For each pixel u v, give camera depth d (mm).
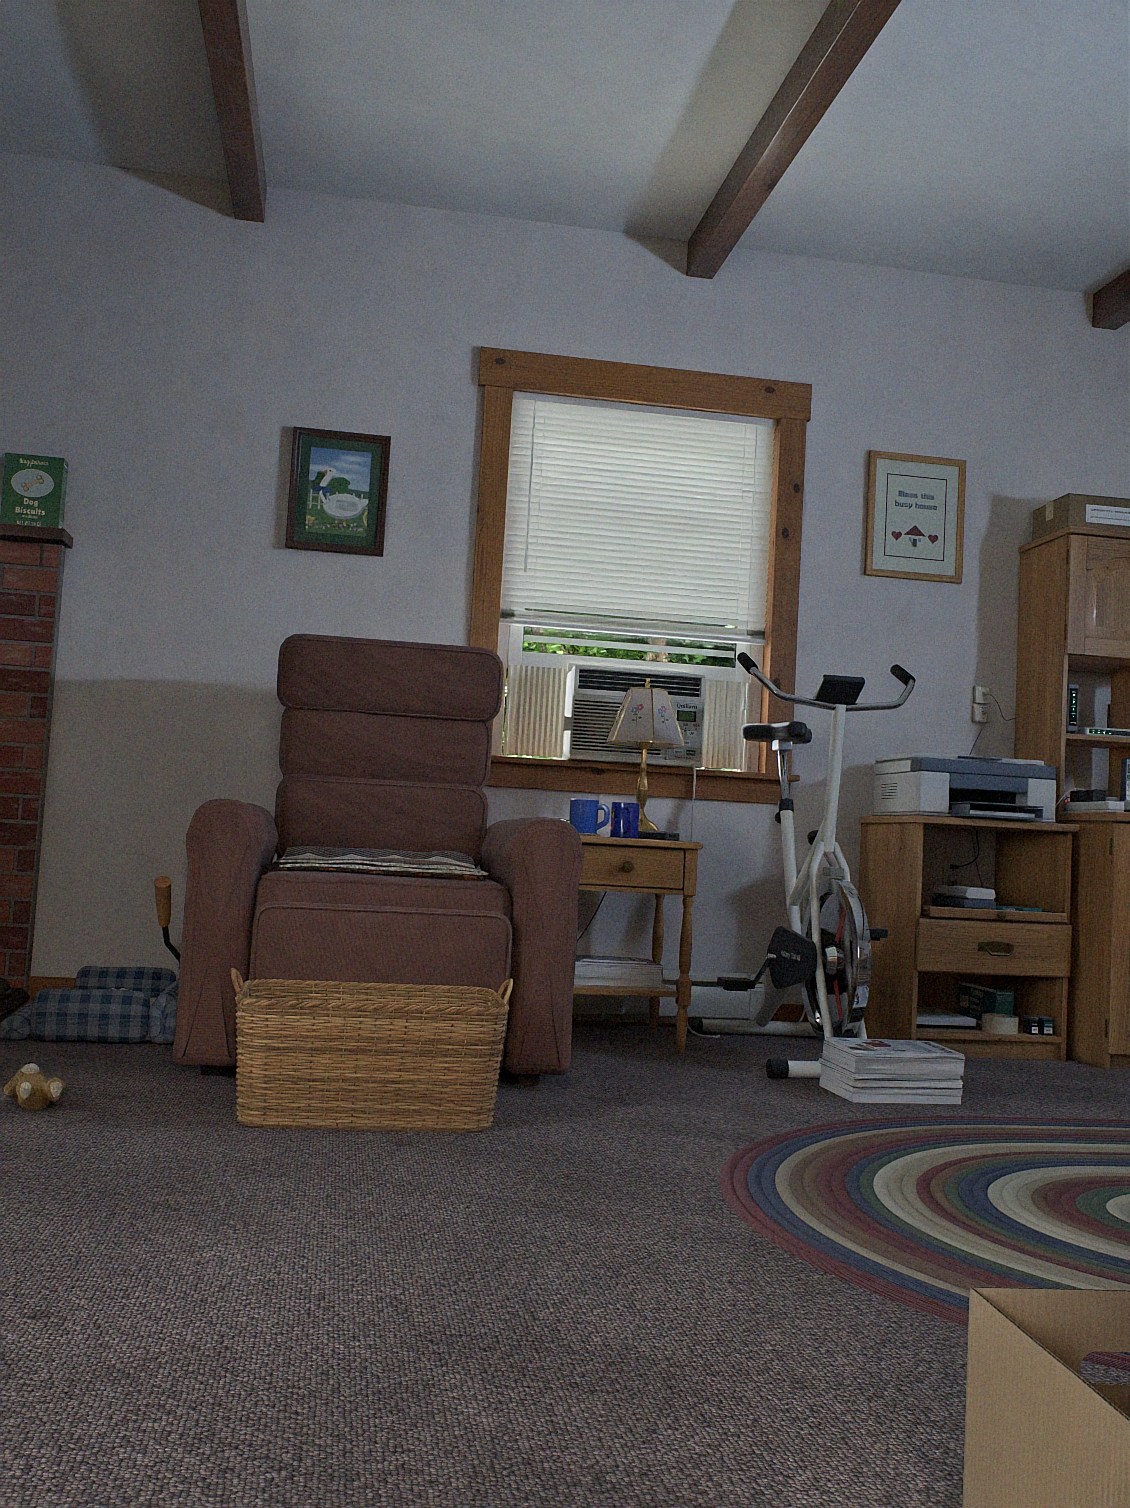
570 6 3223
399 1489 1167
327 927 2935
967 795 4272
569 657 4350
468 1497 1160
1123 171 3841
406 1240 1879
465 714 3661
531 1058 3031
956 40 3272
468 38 3375
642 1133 2661
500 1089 3041
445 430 4264
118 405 4101
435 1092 2566
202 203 4181
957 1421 1374
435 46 3418
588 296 4369
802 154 3846
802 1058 3750
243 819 2959
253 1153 2326
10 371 4055
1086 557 4234
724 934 4314
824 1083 3294
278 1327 1528
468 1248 1859
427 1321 1572
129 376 4112
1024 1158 2603
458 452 4267
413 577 4219
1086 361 4650
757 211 3950
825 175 3958
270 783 4108
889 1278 1814
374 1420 1301
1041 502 4590
